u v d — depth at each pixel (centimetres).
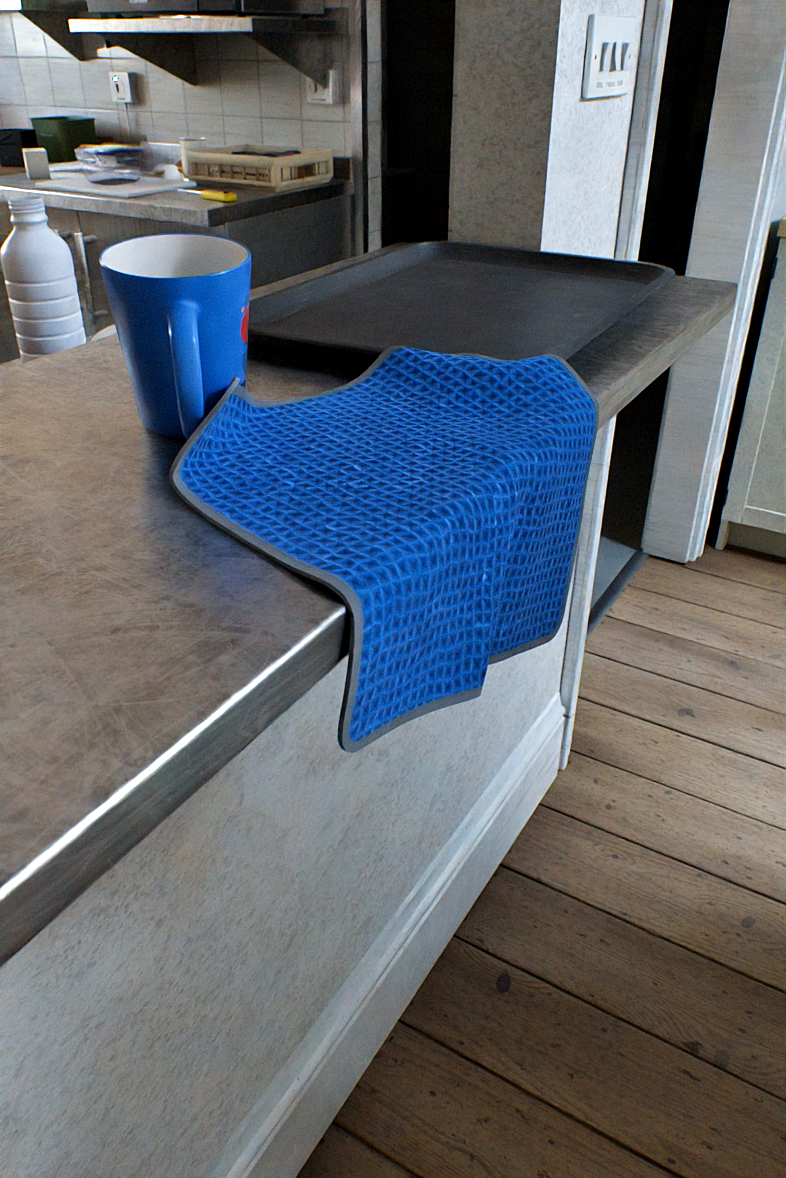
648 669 210.7
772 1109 123.8
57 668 37.5
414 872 129.7
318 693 90.7
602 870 159.6
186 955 82.6
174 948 80.6
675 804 173.4
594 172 116.1
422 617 47.4
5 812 30.5
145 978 77.9
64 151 291.8
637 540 264.5
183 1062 87.5
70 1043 71.3
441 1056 130.3
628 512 280.1
